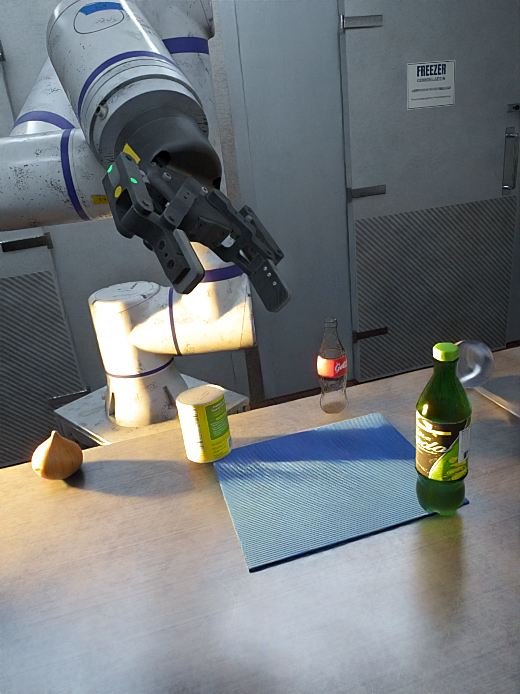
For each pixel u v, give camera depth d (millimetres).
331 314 2752
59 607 582
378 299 2707
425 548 606
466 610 524
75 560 648
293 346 2757
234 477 766
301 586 576
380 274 2658
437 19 2284
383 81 2316
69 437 1241
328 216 2554
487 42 2383
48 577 626
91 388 2529
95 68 393
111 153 404
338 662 488
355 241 2557
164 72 389
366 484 719
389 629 514
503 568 567
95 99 386
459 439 587
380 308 2730
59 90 632
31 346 2299
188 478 783
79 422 1171
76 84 408
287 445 829
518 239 2915
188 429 795
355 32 2209
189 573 610
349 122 2341
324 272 2655
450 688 453
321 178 2476
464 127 2502
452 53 2357
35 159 520
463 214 2669
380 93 2332
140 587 598
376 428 846
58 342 2326
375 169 2453
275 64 2239
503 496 672
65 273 2306
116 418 1137
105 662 513
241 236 389
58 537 691
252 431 886
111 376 1122
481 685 452
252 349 2693
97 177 524
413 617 524
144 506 733
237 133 2298
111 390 1141
